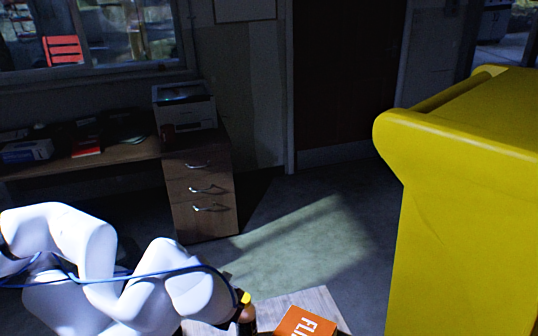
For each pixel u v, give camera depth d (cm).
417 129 116.8
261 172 333.4
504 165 101.6
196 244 265.8
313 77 305.0
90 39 809.5
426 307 145.5
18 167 213.7
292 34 283.0
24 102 255.8
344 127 335.7
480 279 121.5
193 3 255.8
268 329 101.6
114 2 786.1
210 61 276.7
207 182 242.5
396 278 151.7
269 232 273.9
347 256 250.8
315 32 288.6
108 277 66.6
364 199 305.1
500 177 103.5
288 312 93.9
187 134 243.9
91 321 69.0
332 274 237.8
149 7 1316.1
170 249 60.7
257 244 263.4
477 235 116.7
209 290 57.1
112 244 68.8
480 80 159.7
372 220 282.0
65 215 68.5
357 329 204.0
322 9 281.9
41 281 72.4
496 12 691.7
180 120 239.4
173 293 57.6
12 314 219.6
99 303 58.7
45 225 66.9
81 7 411.4
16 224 63.2
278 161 333.1
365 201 302.7
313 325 90.5
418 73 330.0
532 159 96.0
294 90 305.7
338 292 225.7
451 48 327.2
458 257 124.6
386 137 126.2
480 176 107.6
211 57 275.6
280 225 280.2
